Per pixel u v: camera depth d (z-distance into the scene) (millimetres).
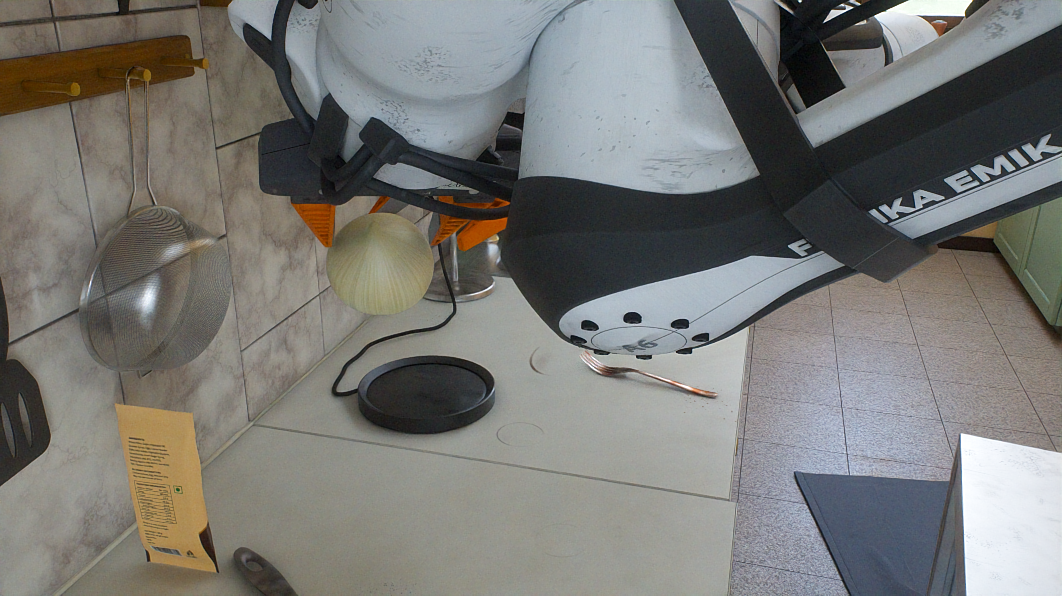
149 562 879
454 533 924
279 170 461
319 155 401
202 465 1031
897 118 229
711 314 299
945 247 4652
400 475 1022
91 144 815
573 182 293
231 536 917
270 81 1088
